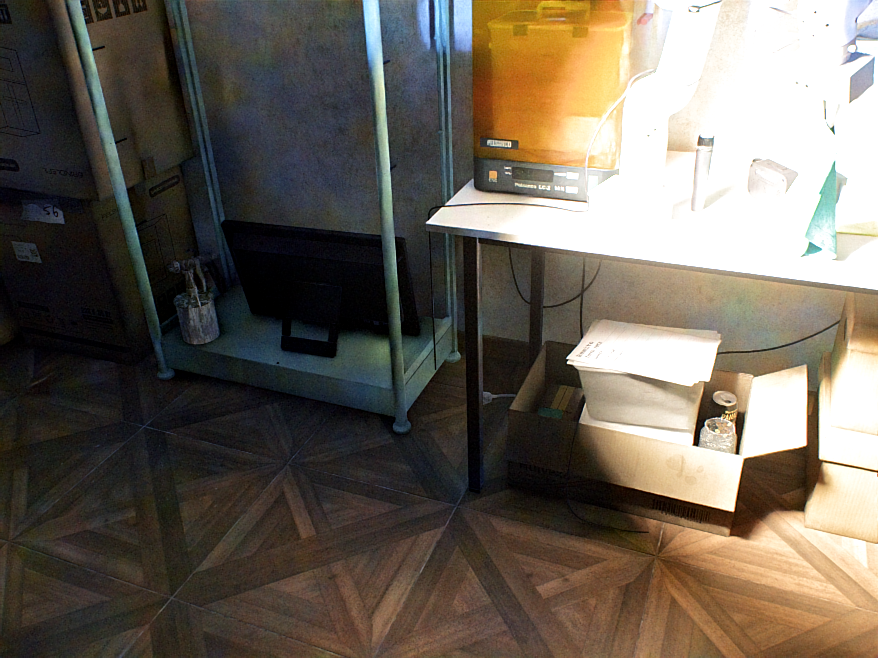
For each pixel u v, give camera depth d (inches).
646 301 87.16
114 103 86.23
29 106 84.04
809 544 69.66
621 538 71.08
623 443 69.55
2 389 95.91
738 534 71.00
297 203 98.81
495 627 63.22
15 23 79.21
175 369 98.44
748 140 75.05
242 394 93.12
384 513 74.94
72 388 95.54
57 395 94.34
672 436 72.82
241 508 76.23
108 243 91.90
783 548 69.37
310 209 98.50
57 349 103.18
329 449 83.61
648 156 56.34
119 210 85.54
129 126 88.78
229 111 96.01
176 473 81.09
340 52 86.67
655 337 74.24
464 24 79.99
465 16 79.57
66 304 97.93
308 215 99.06
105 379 97.02
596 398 78.44
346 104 89.48
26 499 78.46
